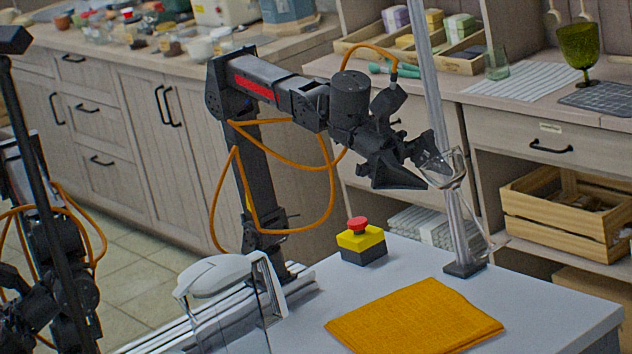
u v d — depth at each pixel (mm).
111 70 4589
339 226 4293
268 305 2164
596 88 3104
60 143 5321
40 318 1710
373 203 4092
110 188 5042
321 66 3798
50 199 1751
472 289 2113
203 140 4204
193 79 4088
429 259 2261
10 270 1697
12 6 6082
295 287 2192
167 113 4338
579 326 1921
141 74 4393
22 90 5471
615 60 3137
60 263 1517
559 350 1864
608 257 3161
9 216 1881
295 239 4169
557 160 3122
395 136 1781
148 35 4606
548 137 3118
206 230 4436
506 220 3453
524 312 2000
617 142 2931
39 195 1486
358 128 1802
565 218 3240
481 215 3487
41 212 1493
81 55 4768
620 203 3452
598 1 3330
